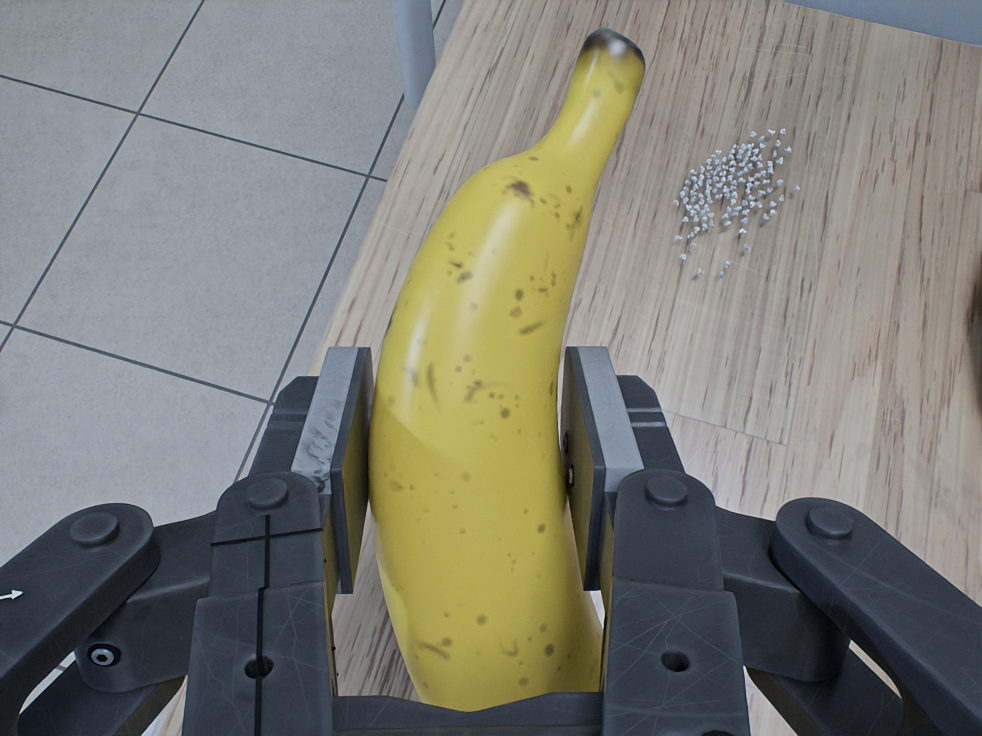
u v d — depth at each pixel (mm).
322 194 1347
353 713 78
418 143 288
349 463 117
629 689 73
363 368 132
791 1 345
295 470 109
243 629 78
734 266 271
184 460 1177
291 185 1353
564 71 301
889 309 266
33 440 1186
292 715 70
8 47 1452
